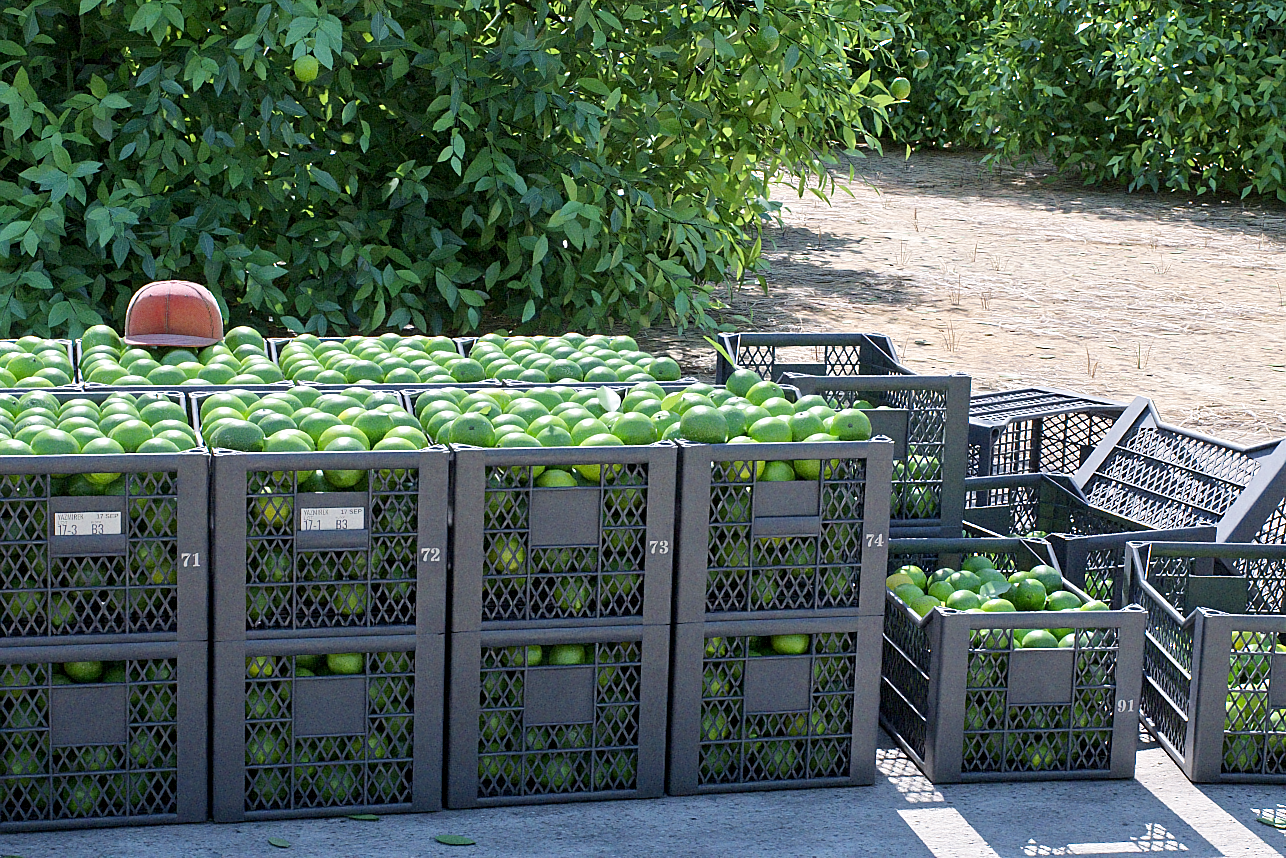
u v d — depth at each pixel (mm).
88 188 7677
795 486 3981
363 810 3881
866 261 11327
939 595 4391
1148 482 5113
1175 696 4318
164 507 3780
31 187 7347
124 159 7530
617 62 7984
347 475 3784
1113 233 12786
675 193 9209
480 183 7474
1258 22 14266
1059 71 15617
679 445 3931
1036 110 15130
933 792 4097
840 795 4064
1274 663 4157
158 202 7305
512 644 3897
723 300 9804
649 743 3989
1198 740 4170
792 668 4039
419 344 4743
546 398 4243
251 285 7412
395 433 3890
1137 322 9656
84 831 3782
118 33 7601
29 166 7696
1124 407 5735
